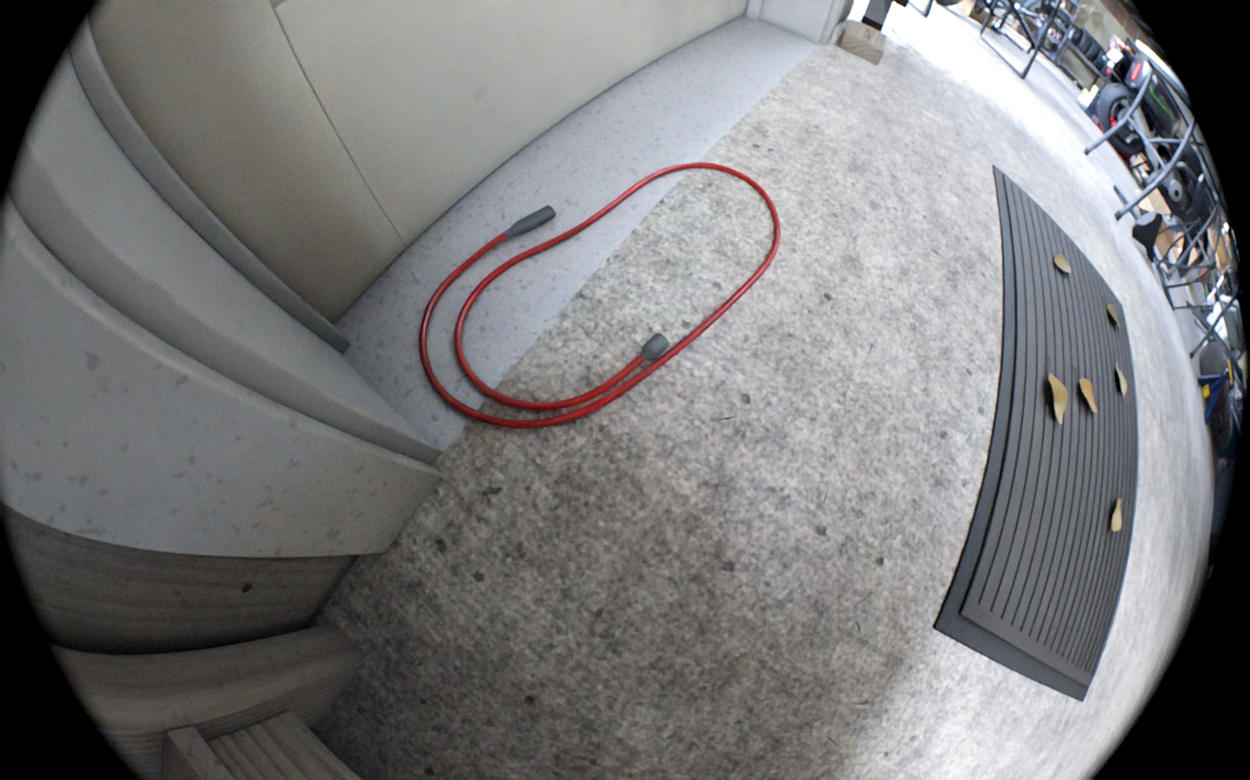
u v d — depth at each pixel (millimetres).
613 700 197
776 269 323
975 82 635
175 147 104
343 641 193
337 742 163
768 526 242
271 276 188
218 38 88
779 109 430
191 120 104
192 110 101
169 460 68
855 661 200
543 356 288
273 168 171
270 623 151
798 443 264
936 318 310
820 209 356
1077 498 222
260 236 188
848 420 271
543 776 171
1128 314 346
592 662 207
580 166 361
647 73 443
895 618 210
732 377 283
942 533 233
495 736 182
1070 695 124
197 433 76
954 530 233
